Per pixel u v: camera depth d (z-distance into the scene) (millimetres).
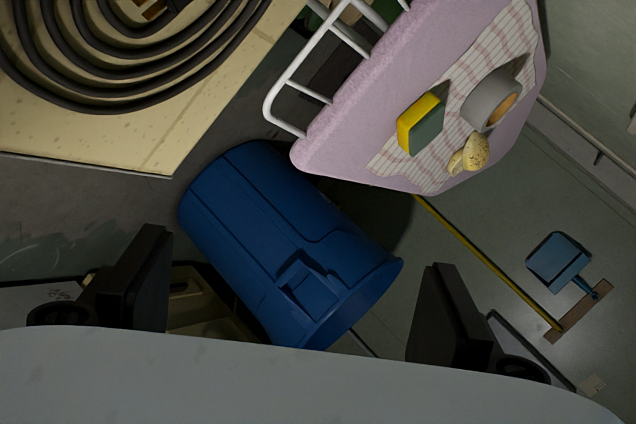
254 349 87
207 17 395
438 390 84
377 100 744
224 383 78
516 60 1070
